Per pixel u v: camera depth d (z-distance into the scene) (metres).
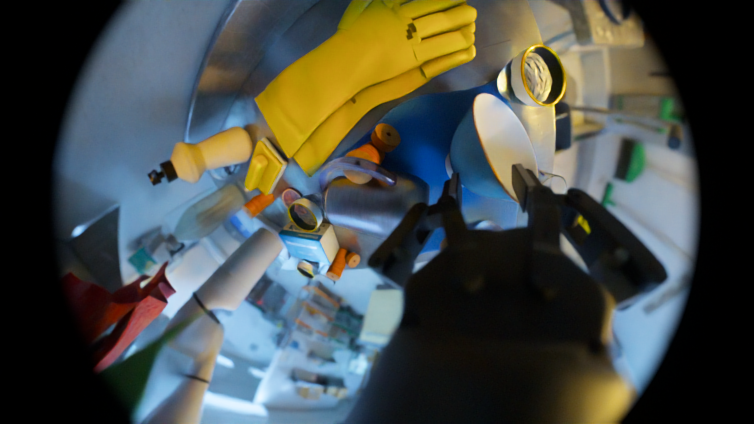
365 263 0.324
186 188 0.285
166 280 0.079
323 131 0.168
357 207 0.142
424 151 0.168
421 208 0.097
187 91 0.085
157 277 0.071
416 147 0.167
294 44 0.114
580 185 0.622
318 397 1.508
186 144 0.103
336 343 2.406
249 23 0.064
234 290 0.196
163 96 0.058
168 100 0.069
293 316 1.906
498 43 0.076
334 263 0.276
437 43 0.085
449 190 0.099
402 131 0.160
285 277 3.127
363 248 0.294
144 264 0.169
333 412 1.564
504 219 0.188
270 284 3.586
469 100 0.122
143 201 0.129
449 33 0.078
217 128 0.192
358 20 0.083
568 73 0.311
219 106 0.148
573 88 0.343
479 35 0.078
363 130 0.170
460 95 0.121
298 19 0.093
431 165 0.175
